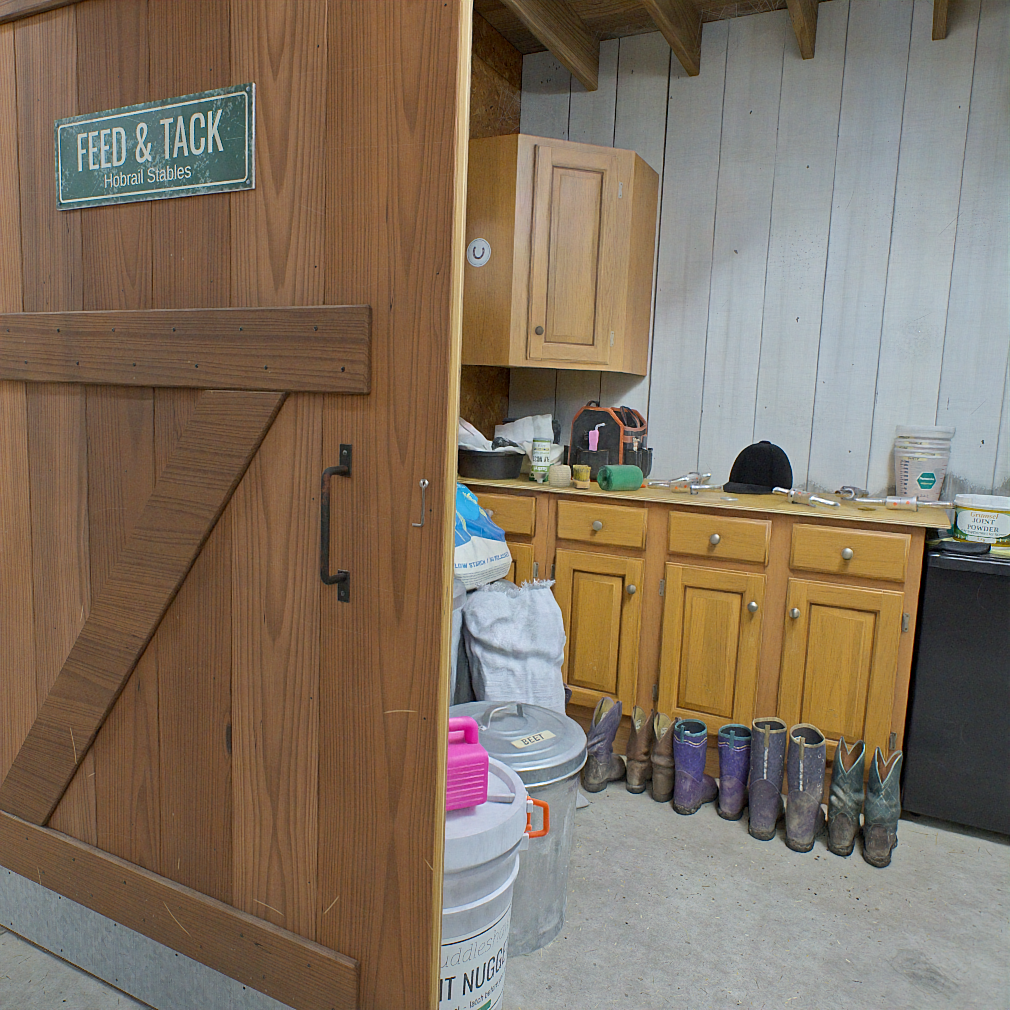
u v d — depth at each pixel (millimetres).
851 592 2290
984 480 2656
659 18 2529
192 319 1255
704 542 2469
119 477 1393
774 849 2147
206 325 1242
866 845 2103
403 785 1172
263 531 1251
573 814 1770
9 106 1434
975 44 2557
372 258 1110
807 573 2359
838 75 2742
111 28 1300
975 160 2585
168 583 1339
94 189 1344
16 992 1534
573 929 1786
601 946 1733
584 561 2658
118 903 1479
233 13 1182
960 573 2186
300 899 1289
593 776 2413
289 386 1178
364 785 1206
